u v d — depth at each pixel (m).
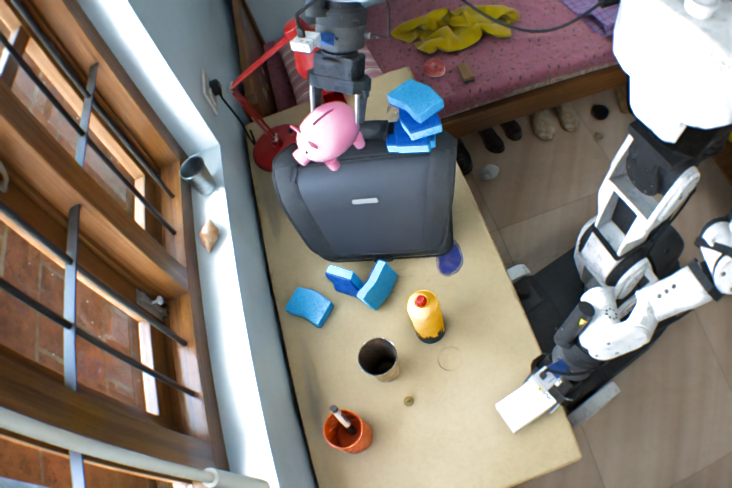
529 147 2.277
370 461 1.070
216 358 1.045
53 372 0.631
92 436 0.569
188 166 1.229
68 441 0.192
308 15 0.825
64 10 0.832
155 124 1.164
